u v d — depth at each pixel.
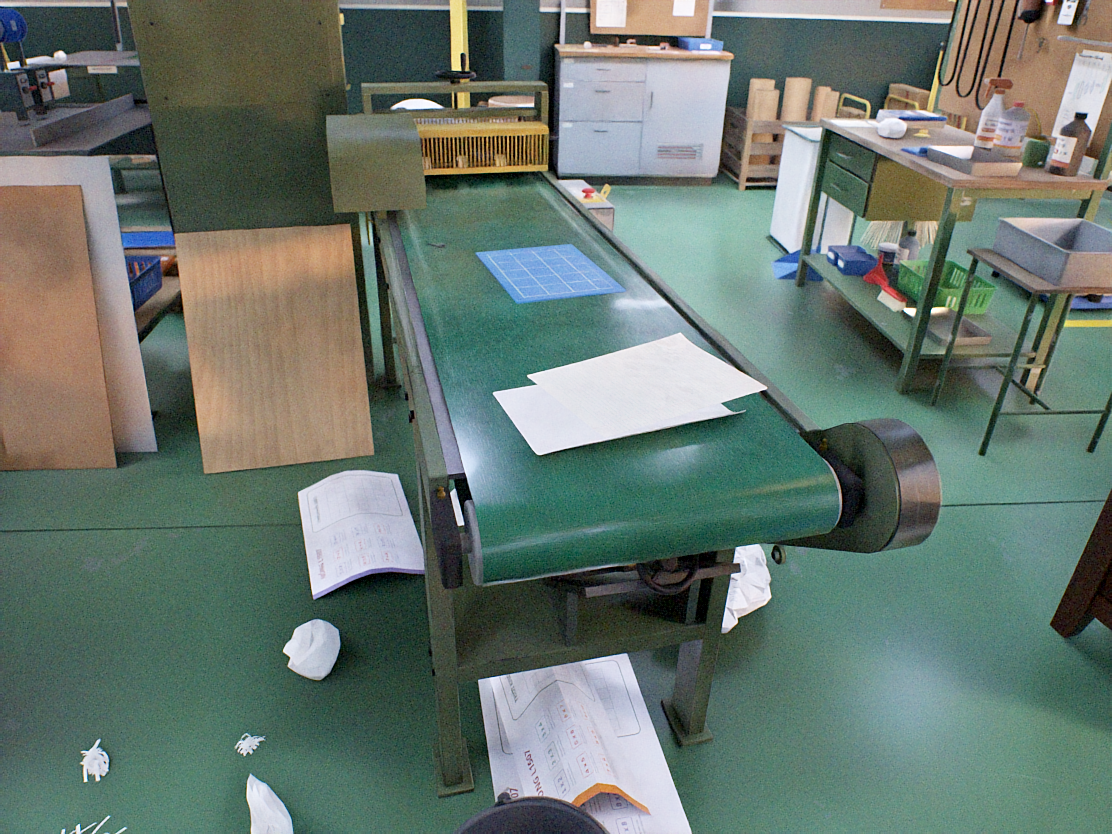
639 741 1.615
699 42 5.433
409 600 1.963
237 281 2.398
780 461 0.992
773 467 0.980
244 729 1.618
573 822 1.199
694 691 1.550
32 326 2.318
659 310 1.425
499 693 1.699
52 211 2.247
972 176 2.623
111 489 2.343
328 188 2.401
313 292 2.452
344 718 1.649
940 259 2.728
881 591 2.027
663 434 1.044
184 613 1.903
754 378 1.203
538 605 1.492
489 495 0.914
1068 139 2.621
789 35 5.825
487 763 1.563
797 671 1.788
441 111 2.270
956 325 2.750
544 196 2.123
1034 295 2.337
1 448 2.396
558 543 0.892
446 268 1.598
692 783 1.533
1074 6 2.681
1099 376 3.173
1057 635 1.899
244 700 1.682
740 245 4.595
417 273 1.569
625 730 1.639
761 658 1.820
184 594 1.961
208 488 2.360
